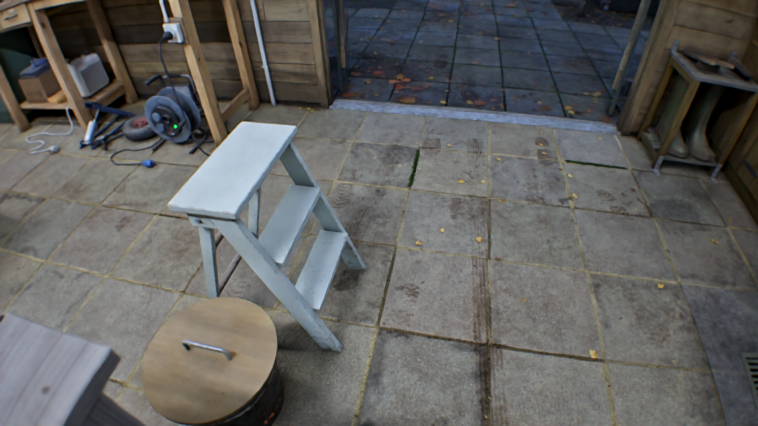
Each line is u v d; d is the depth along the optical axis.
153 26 2.117
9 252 1.459
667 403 0.995
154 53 2.241
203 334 0.884
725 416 0.944
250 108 2.298
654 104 1.844
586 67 2.744
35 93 2.161
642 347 1.130
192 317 0.918
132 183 1.790
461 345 1.161
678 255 1.399
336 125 2.144
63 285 1.334
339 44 2.231
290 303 1.009
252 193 0.845
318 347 1.163
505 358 1.126
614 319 1.209
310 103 2.313
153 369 0.816
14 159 2.011
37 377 0.279
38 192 1.763
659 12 1.635
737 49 1.588
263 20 1.994
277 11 1.947
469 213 1.594
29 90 2.150
